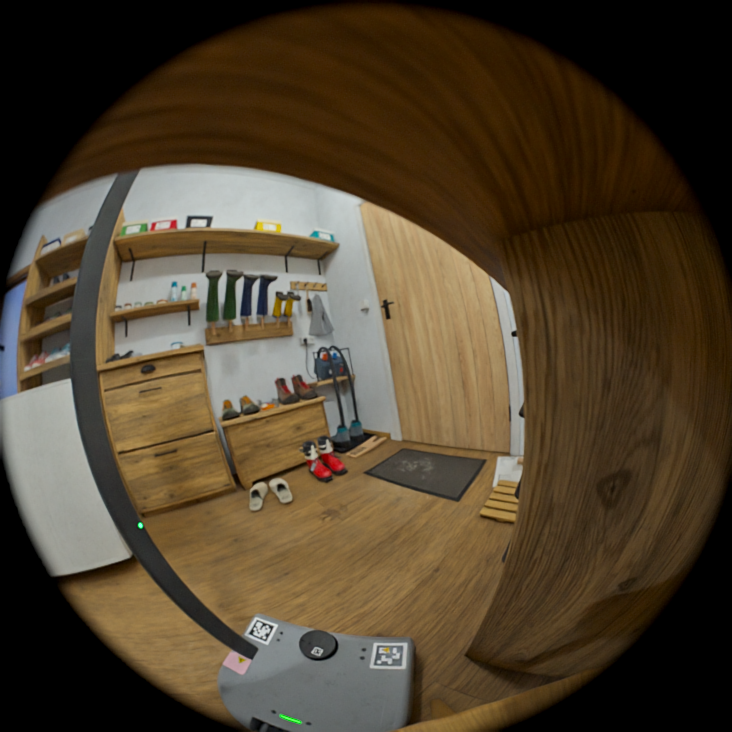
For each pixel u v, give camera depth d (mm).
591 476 83
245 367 1517
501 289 932
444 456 1241
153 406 795
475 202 73
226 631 123
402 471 1167
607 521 66
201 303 1275
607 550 57
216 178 1177
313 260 1965
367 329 1731
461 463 1100
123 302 813
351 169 52
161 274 1020
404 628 285
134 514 114
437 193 68
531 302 106
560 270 87
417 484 1001
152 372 802
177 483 828
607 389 76
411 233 1255
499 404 1066
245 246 1390
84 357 89
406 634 265
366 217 1502
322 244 1709
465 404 1226
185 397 937
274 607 353
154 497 701
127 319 836
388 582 459
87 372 93
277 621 227
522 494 125
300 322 1859
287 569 527
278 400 1562
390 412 1702
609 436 75
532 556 111
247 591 396
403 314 1450
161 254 964
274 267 1690
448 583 408
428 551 561
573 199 50
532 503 117
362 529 739
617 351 69
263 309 1497
